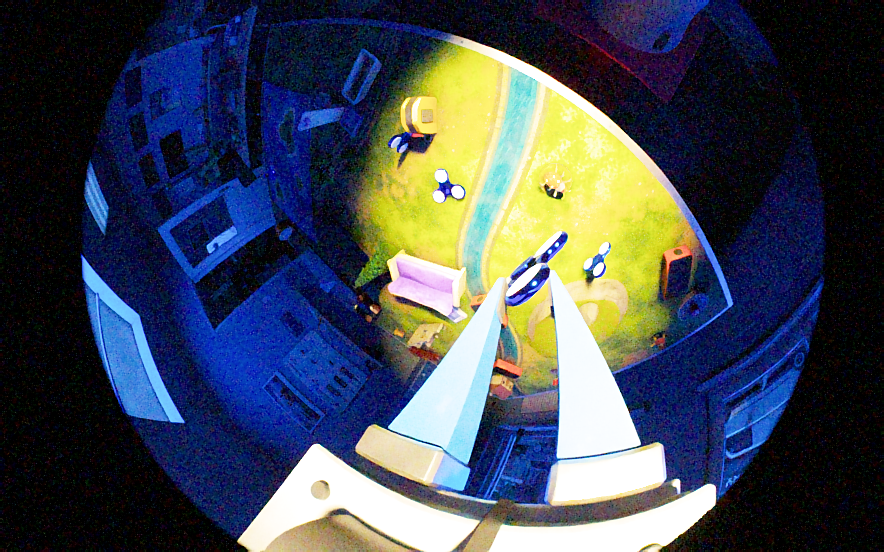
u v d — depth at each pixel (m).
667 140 0.667
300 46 0.343
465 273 0.530
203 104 1.127
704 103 0.402
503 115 0.305
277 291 1.980
